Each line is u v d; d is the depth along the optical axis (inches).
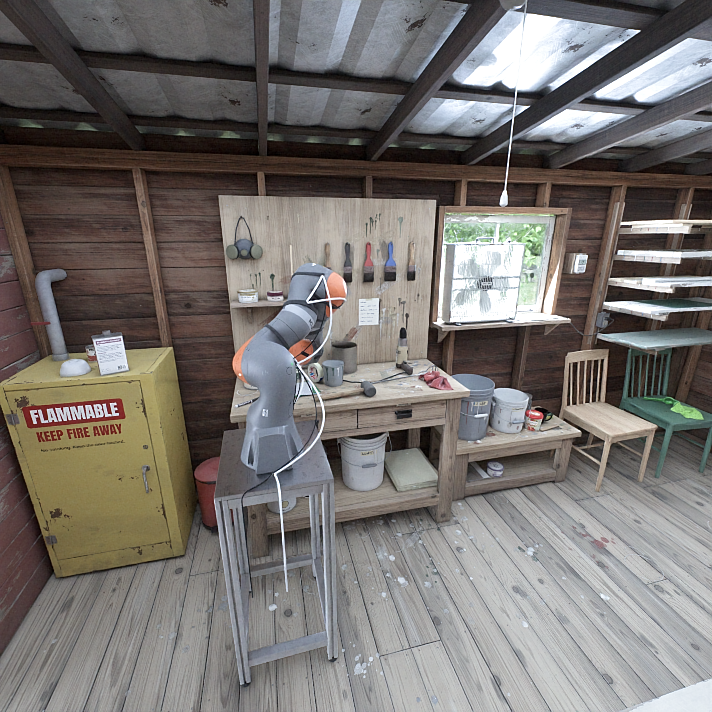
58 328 73.35
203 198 79.70
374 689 56.86
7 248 70.68
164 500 75.29
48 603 70.44
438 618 67.43
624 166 98.87
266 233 80.98
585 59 55.04
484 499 97.97
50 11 41.76
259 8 36.17
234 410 70.20
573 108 67.66
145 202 74.46
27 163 68.18
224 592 72.52
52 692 56.65
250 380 49.75
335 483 91.02
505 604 69.91
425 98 54.99
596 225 104.58
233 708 54.62
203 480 83.67
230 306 83.73
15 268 72.53
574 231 103.48
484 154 80.40
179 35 46.03
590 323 112.00
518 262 93.21
